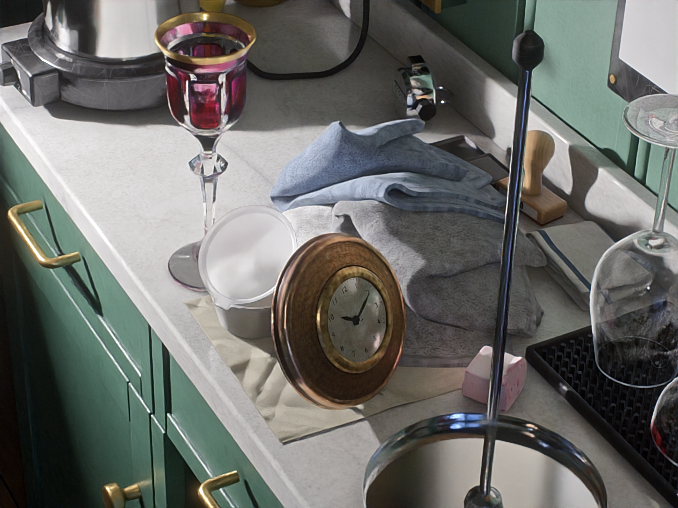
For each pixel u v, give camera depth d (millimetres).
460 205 1371
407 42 1666
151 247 1416
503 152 1556
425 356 1296
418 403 1258
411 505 1162
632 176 1433
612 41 1336
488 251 1340
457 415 1225
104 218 1450
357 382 1231
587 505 1166
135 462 1592
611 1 1382
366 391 1241
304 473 1192
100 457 1726
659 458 1203
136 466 1592
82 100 1582
